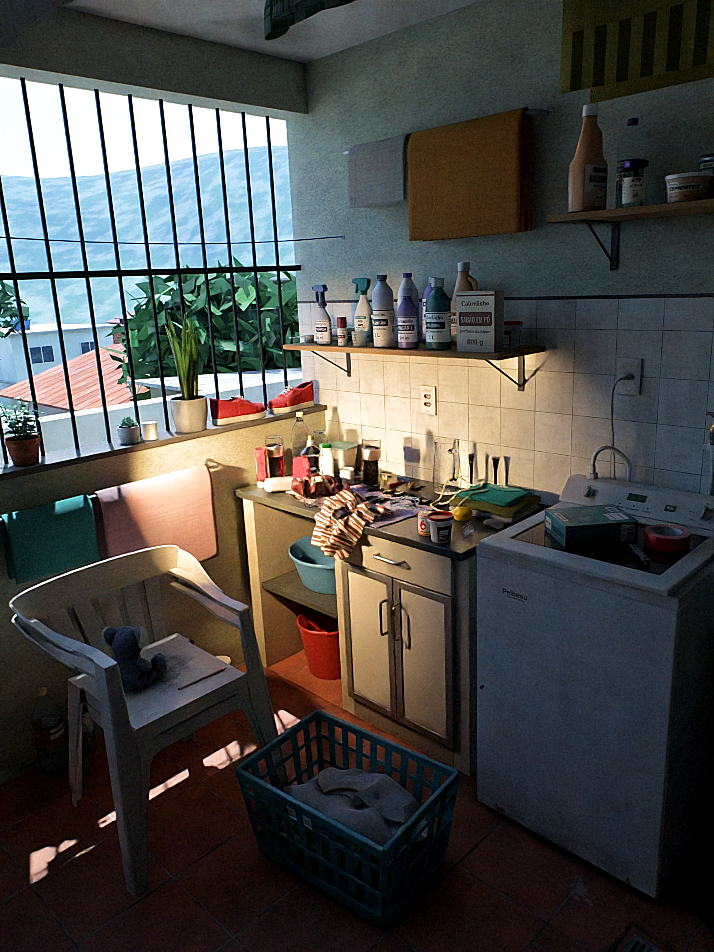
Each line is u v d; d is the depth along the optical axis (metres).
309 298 3.369
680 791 1.971
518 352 2.444
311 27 2.643
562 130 2.357
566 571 1.933
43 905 2.071
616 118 2.230
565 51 0.909
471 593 2.348
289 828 2.085
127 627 2.269
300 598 3.012
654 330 2.289
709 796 2.193
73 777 2.425
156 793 2.509
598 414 2.483
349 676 2.841
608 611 1.870
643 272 2.274
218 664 2.390
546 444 2.652
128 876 2.079
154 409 4.592
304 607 3.407
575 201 2.140
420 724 2.617
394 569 2.530
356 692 2.841
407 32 2.688
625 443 2.437
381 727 2.801
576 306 2.455
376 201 2.827
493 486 2.714
